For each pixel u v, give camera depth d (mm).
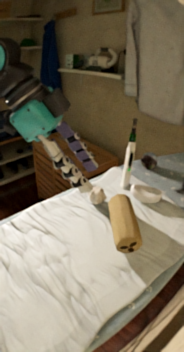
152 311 985
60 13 1260
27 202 1797
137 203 546
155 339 373
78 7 1118
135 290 329
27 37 1732
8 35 1576
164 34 667
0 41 195
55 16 1319
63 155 297
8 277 334
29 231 442
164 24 644
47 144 285
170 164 747
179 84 727
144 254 403
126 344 759
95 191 520
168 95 795
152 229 465
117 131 1371
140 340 565
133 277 354
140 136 1233
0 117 1693
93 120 1520
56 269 364
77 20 1194
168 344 241
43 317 274
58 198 546
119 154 1439
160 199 563
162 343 281
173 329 317
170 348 210
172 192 596
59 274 355
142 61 796
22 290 315
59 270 363
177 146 1049
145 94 866
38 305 293
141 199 540
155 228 468
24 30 1654
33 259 379
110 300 312
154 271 364
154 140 1160
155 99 845
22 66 235
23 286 323
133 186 550
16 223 457
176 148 1059
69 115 1737
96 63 1093
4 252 384
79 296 317
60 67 1580
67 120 1788
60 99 265
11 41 222
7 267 354
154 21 651
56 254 395
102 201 523
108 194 573
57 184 1435
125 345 754
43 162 1507
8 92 244
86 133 1645
